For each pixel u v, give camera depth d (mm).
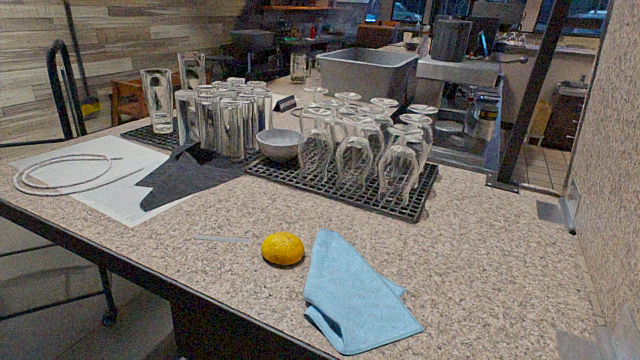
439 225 758
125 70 3427
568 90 4106
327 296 527
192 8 3972
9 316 1509
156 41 3658
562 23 775
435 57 1593
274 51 5103
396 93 1766
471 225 765
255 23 5053
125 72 3431
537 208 844
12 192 780
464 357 476
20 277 1995
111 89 3346
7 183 813
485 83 1494
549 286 609
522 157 4059
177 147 996
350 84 1631
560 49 4558
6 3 2503
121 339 1679
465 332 513
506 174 938
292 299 549
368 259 644
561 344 502
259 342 519
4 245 2226
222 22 4451
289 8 5258
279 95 1673
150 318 1793
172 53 3878
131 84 3112
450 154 1627
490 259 665
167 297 590
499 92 3033
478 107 2534
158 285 589
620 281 501
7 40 2559
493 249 693
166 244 650
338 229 723
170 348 1650
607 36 737
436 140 1763
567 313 557
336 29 7597
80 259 2149
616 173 573
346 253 649
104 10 3115
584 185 737
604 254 574
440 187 918
